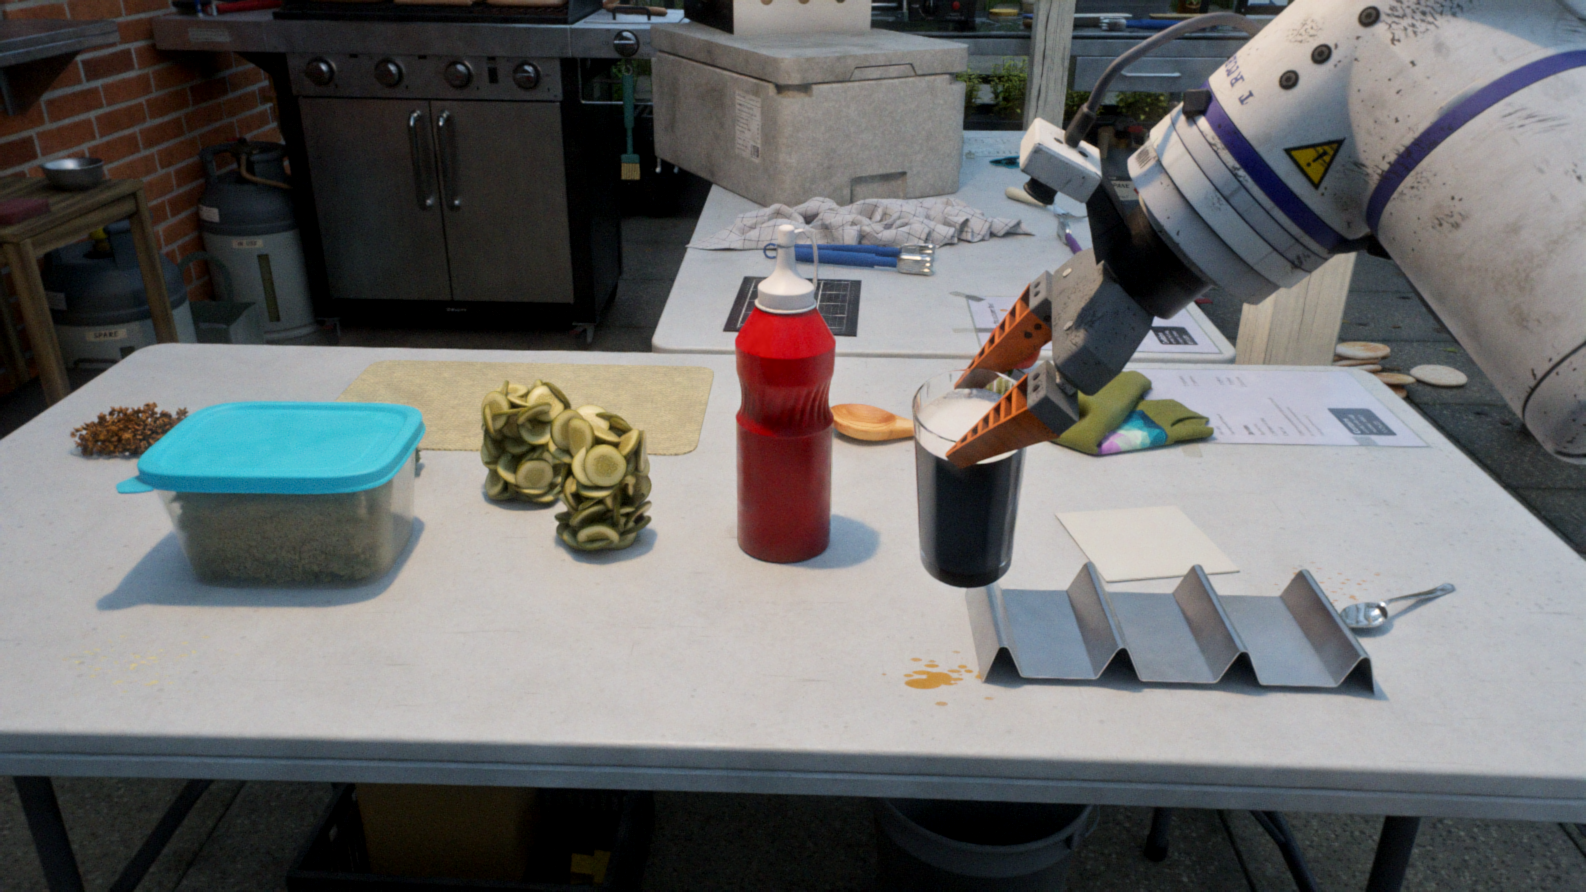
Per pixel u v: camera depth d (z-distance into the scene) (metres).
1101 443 1.232
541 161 3.326
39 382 2.635
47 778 1.053
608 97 3.690
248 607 0.962
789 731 0.825
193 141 3.459
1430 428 1.299
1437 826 1.792
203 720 0.833
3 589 0.986
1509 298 0.438
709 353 1.514
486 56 3.208
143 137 3.209
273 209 3.396
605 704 0.851
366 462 0.959
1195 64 3.374
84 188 2.399
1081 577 0.964
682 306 1.658
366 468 0.938
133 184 2.464
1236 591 0.995
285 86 3.275
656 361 1.465
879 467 1.202
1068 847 1.416
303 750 0.824
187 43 3.203
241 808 1.805
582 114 3.277
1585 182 0.424
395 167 3.349
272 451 0.974
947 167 2.246
